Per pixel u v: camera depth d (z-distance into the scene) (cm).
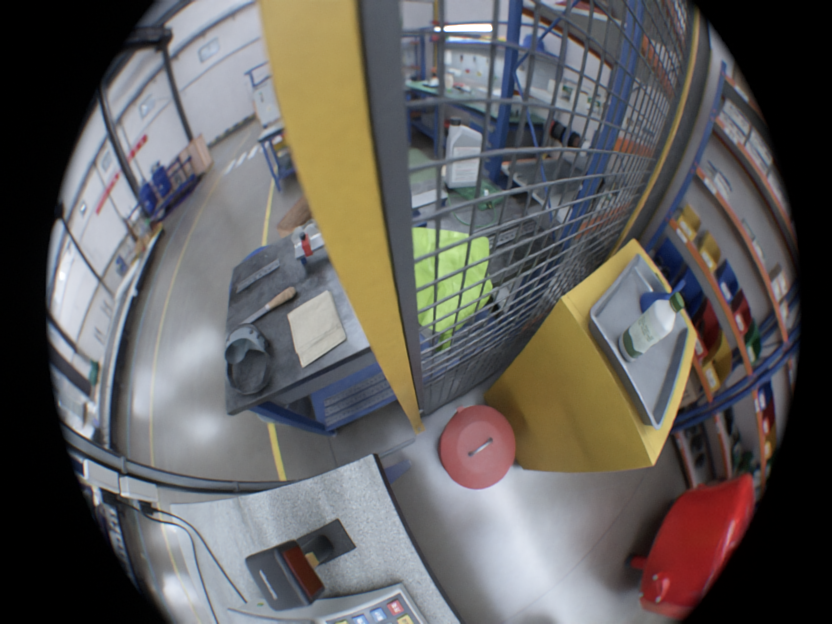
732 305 34.9
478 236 27.0
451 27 148.9
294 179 265.1
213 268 185.0
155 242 223.2
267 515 24.2
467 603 59.5
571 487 89.0
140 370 111.0
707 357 57.1
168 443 83.9
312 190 11.9
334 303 58.2
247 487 42.7
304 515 25.6
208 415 106.8
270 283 63.4
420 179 236.7
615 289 44.9
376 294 22.3
